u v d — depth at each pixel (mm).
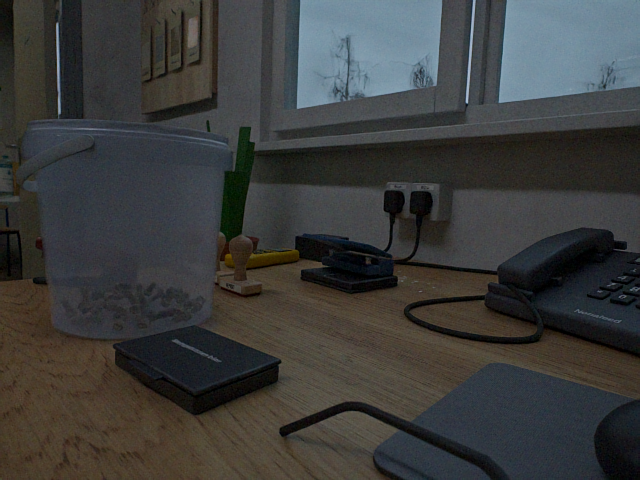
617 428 211
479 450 237
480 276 775
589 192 724
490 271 798
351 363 361
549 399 301
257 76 1377
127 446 235
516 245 815
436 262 940
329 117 1166
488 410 282
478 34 913
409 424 201
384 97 1030
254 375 303
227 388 285
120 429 251
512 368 353
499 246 838
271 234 1362
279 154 1315
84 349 368
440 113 940
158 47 1761
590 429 263
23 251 2556
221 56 1525
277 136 1379
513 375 339
